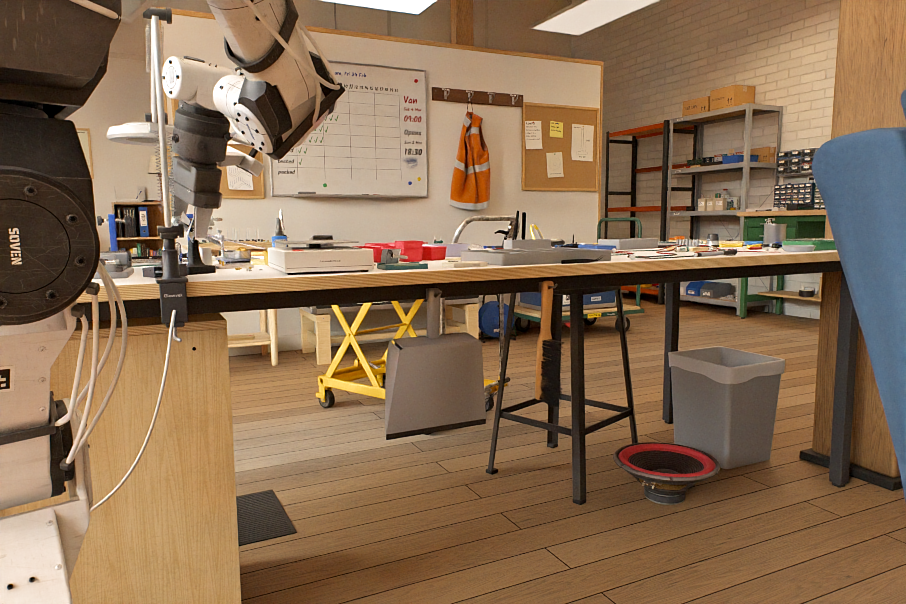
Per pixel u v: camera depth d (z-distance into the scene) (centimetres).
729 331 493.8
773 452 238.1
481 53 476.2
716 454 224.2
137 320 124.3
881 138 72.8
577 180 523.8
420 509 193.5
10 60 53.2
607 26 762.7
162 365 119.8
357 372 319.1
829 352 221.7
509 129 493.1
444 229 478.3
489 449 243.6
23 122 56.6
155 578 123.4
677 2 665.5
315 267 122.4
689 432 234.3
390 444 250.3
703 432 228.3
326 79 89.7
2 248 48.3
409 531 179.9
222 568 128.7
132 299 105.7
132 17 61.5
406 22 728.8
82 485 86.8
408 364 130.5
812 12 537.9
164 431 121.2
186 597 126.2
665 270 165.0
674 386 238.4
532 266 138.6
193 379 122.4
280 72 83.8
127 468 119.2
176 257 108.4
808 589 150.6
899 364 71.6
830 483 210.2
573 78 513.1
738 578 155.2
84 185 55.6
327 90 91.5
